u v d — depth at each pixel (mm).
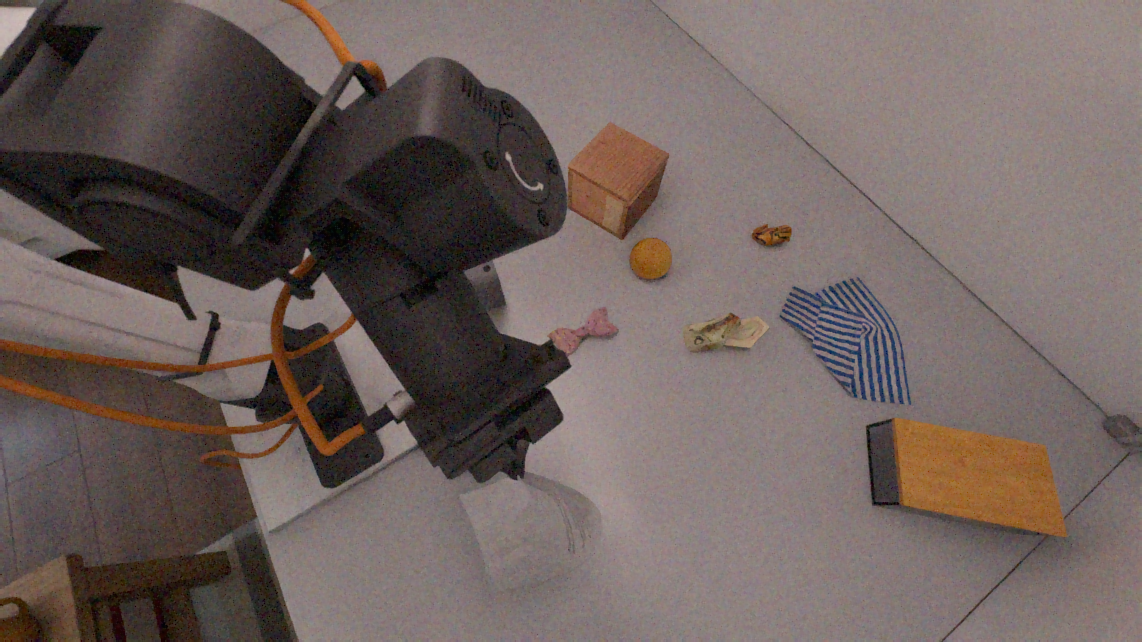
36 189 130
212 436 1295
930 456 475
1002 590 464
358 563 470
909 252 642
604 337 579
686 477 512
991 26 467
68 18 136
